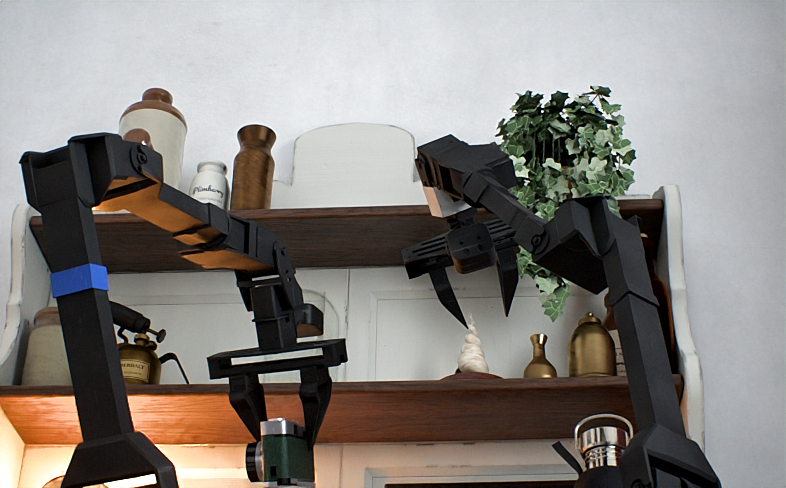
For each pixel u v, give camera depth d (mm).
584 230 1331
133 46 2419
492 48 2356
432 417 1858
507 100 2292
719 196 2159
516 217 1452
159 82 2368
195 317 2067
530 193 1907
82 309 1205
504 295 1692
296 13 2432
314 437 1542
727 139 2218
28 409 1866
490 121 2271
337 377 1986
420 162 1630
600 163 1931
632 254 1326
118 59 2405
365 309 2045
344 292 2063
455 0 2423
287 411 1851
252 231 1491
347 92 2326
